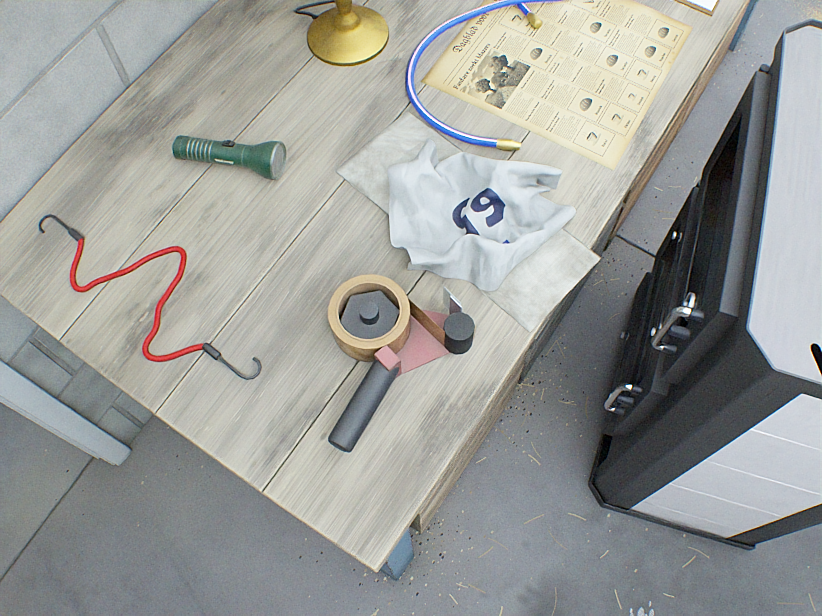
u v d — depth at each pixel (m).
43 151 1.076
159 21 1.140
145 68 1.174
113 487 1.770
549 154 1.087
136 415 1.764
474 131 1.104
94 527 1.732
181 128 1.119
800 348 0.859
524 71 1.147
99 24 1.036
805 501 1.259
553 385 1.851
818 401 0.893
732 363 0.935
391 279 1.014
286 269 1.022
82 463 1.793
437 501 1.618
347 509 0.898
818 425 0.956
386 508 0.898
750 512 1.426
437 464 0.917
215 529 1.730
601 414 1.820
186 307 1.004
